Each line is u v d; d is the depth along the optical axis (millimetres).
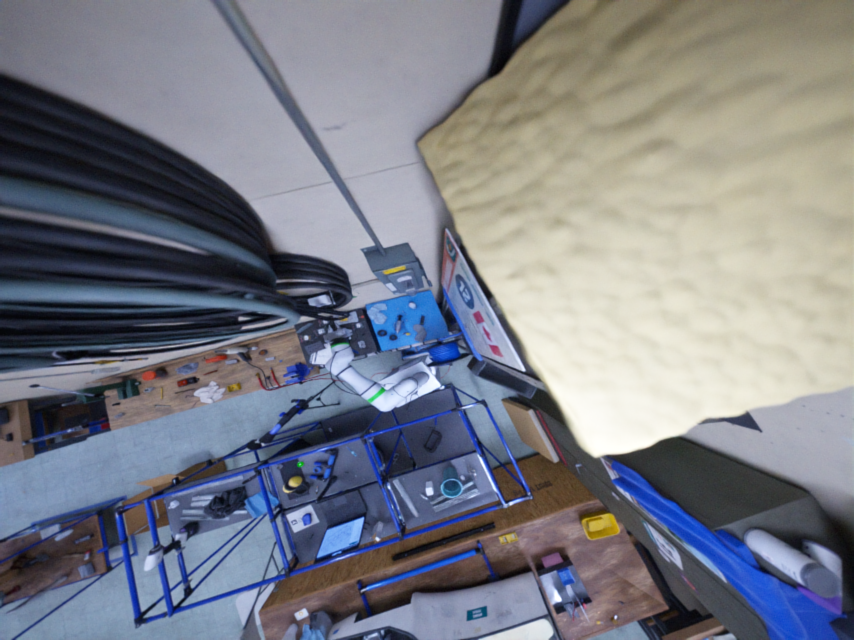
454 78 345
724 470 909
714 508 780
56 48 223
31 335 364
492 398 2520
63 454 2377
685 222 250
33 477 2333
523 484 1500
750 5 181
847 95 180
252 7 231
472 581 1525
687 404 281
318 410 2481
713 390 280
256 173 412
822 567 597
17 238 190
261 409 2478
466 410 2493
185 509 1510
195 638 2088
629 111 237
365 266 974
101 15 212
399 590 1512
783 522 725
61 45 222
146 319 467
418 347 2135
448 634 1226
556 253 293
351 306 1630
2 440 1634
